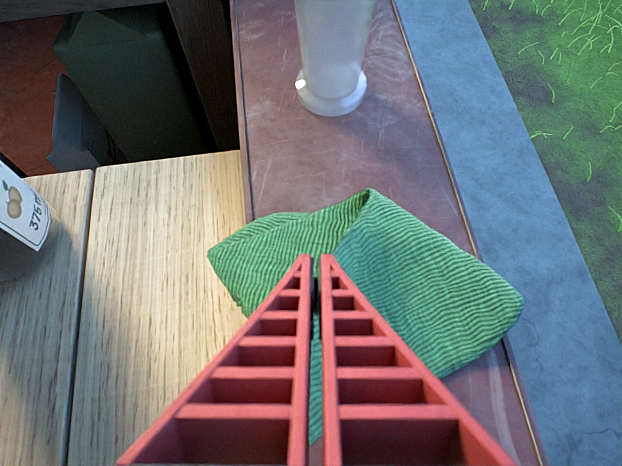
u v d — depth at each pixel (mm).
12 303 280
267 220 221
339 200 230
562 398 970
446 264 199
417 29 1507
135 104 609
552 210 1182
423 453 92
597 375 990
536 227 1160
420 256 201
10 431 246
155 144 689
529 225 1163
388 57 276
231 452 93
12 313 277
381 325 114
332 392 92
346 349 108
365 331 120
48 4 439
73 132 766
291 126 252
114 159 894
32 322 274
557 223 1164
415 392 99
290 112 257
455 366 189
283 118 255
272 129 252
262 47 282
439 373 188
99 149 831
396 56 276
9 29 1553
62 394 254
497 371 190
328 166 240
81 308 285
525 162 1253
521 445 177
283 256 208
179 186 316
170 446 88
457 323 193
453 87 1385
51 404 252
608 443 927
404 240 202
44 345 267
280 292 130
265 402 101
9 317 275
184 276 286
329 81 267
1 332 271
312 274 141
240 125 253
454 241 218
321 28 288
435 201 228
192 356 263
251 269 203
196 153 733
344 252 184
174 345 266
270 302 124
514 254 1127
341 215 221
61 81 785
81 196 314
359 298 126
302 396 91
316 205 229
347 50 279
